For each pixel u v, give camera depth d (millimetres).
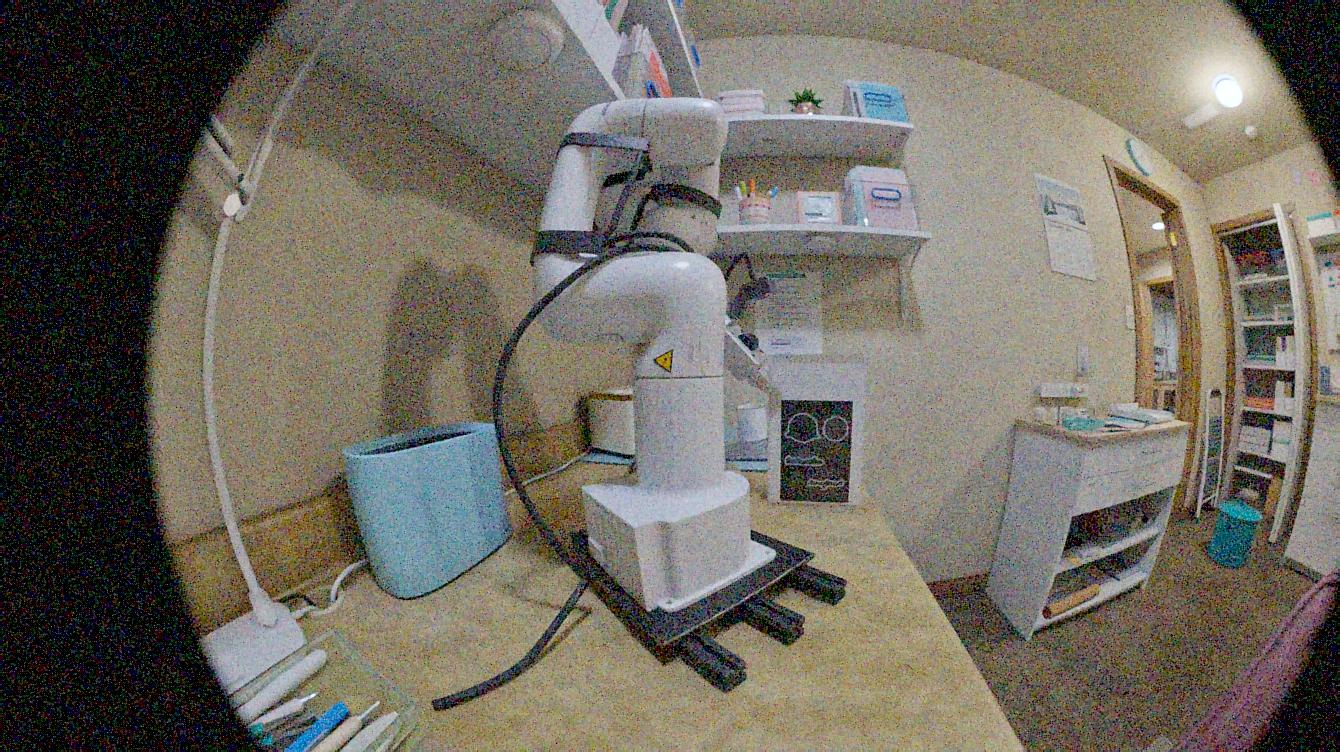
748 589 261
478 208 408
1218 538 561
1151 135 775
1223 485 901
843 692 169
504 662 159
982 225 1044
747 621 248
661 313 261
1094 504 710
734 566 277
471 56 177
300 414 145
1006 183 1018
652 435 268
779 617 231
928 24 819
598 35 260
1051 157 981
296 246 114
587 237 250
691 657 197
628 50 389
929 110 1017
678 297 260
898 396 1114
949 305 1079
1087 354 1036
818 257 1099
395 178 231
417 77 160
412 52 120
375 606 145
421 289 326
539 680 154
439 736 73
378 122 164
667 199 398
